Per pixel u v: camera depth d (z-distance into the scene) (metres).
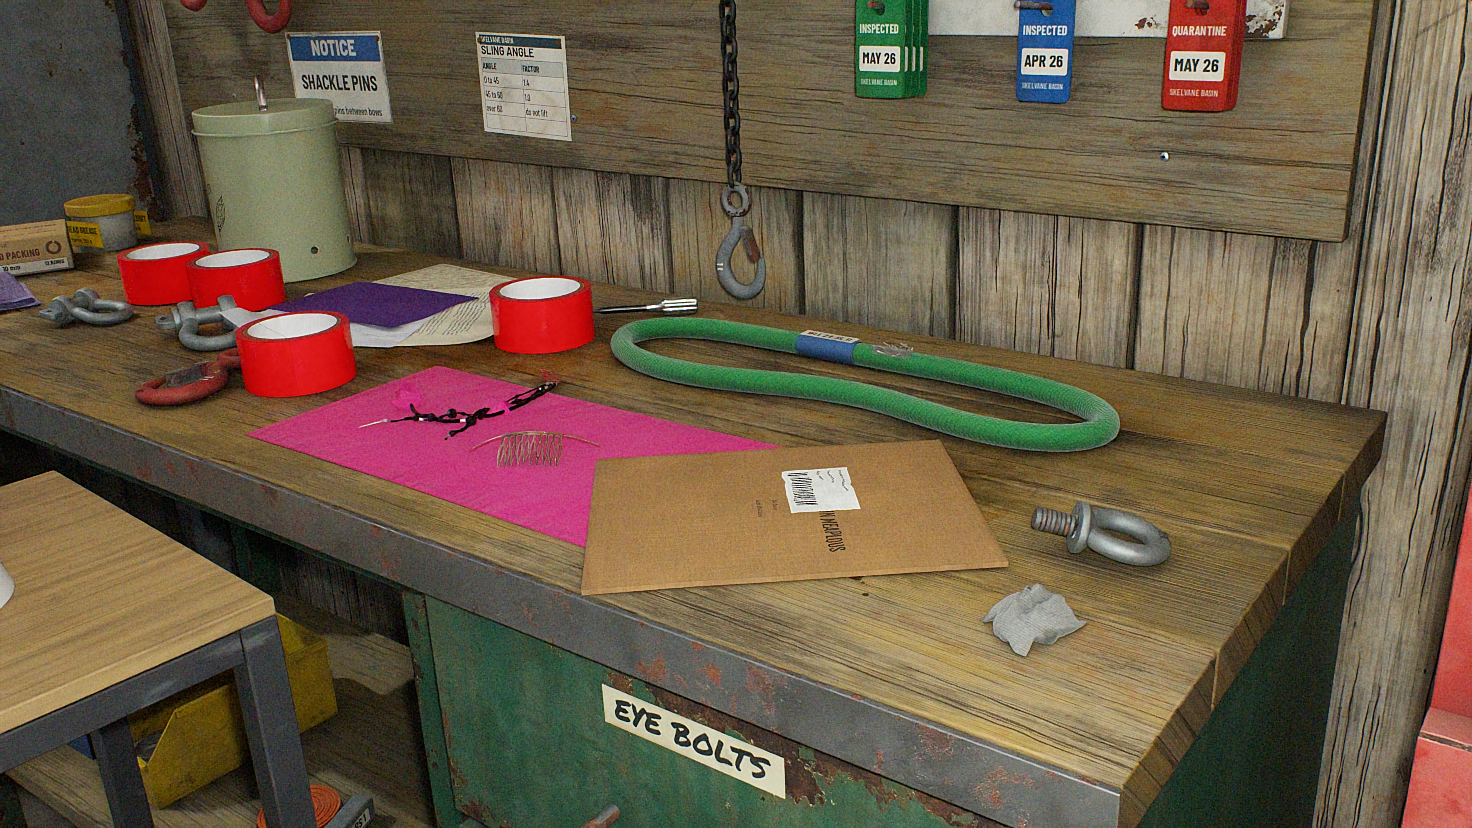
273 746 1.010
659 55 1.388
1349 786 1.204
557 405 1.151
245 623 0.968
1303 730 1.068
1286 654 0.945
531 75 1.511
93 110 2.026
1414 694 1.140
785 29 1.281
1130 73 1.087
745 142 1.354
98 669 0.891
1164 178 1.097
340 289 1.564
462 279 1.588
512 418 1.124
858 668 0.723
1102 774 0.625
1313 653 1.038
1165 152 1.090
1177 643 0.734
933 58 1.193
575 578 0.840
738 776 0.801
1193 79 0.999
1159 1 1.039
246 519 1.053
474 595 0.888
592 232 1.581
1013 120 1.164
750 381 1.151
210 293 1.485
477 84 1.573
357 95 1.718
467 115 1.601
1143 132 1.096
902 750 0.689
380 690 1.948
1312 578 0.973
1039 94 1.107
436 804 1.097
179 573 1.025
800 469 0.981
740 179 1.323
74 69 1.991
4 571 1.008
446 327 1.400
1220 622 0.754
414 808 1.677
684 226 1.487
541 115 1.522
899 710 0.686
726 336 1.300
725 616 0.784
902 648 0.741
